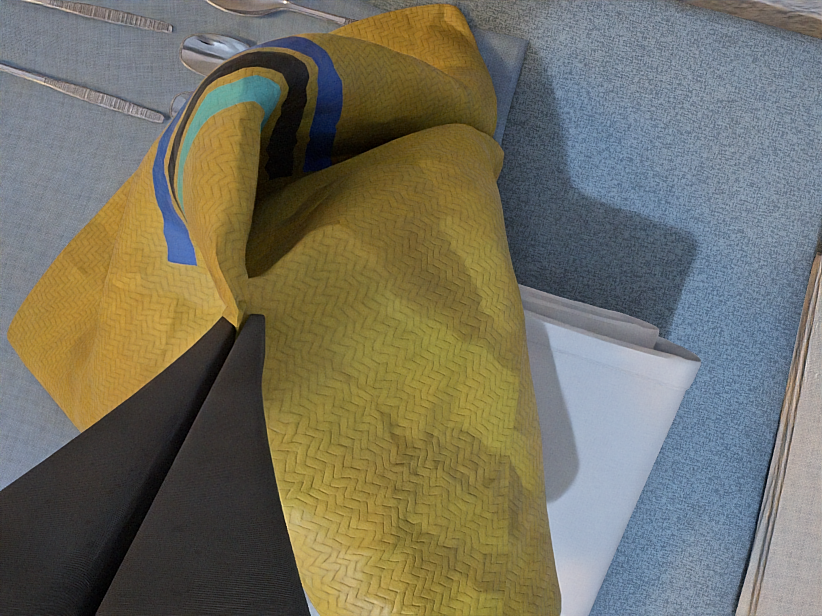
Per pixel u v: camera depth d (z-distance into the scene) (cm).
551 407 28.3
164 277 26.3
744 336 34.3
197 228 18.6
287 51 21.8
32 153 35.0
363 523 18.8
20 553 9.3
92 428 12.1
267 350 18.3
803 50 33.4
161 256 26.1
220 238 17.3
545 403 28.2
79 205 35.1
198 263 26.0
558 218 34.3
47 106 34.9
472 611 20.0
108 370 27.3
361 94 25.1
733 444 34.6
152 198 25.0
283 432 18.2
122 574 9.2
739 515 34.8
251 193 18.5
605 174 34.1
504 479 22.1
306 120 25.1
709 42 33.6
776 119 33.6
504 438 22.5
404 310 20.7
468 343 21.8
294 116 24.1
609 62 33.8
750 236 34.0
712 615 35.1
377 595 19.0
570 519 29.4
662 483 34.8
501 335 22.7
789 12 36.1
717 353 34.4
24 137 35.0
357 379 19.8
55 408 35.7
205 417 12.8
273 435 18.1
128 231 26.3
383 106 26.5
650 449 28.4
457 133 26.6
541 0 33.7
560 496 29.3
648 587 35.2
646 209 34.1
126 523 10.4
